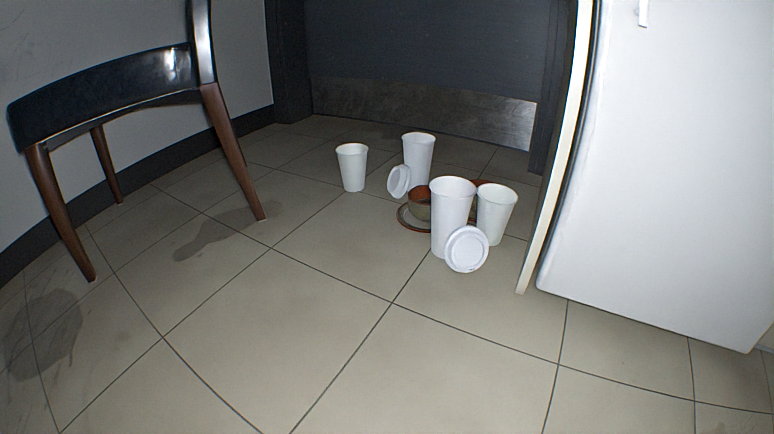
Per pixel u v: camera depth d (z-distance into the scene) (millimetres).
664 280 359
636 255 374
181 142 1063
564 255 444
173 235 712
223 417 356
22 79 414
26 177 526
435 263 631
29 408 245
